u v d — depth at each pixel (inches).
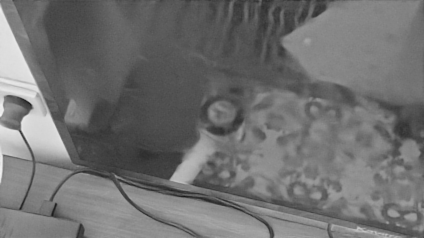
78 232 38.50
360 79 18.89
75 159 30.24
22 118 35.29
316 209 28.59
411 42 16.86
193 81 21.28
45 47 21.62
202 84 21.31
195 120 23.74
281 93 20.63
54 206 39.60
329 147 23.11
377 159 23.05
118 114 24.84
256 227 40.19
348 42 17.48
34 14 19.98
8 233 38.38
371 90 19.26
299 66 19.04
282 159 24.91
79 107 25.11
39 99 35.08
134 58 20.88
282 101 21.05
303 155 24.17
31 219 38.76
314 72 19.14
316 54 18.31
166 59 20.46
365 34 17.01
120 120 25.27
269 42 18.34
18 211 38.97
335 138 22.41
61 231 38.47
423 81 18.25
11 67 33.37
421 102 19.20
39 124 39.12
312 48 18.11
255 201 29.52
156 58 20.55
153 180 30.25
